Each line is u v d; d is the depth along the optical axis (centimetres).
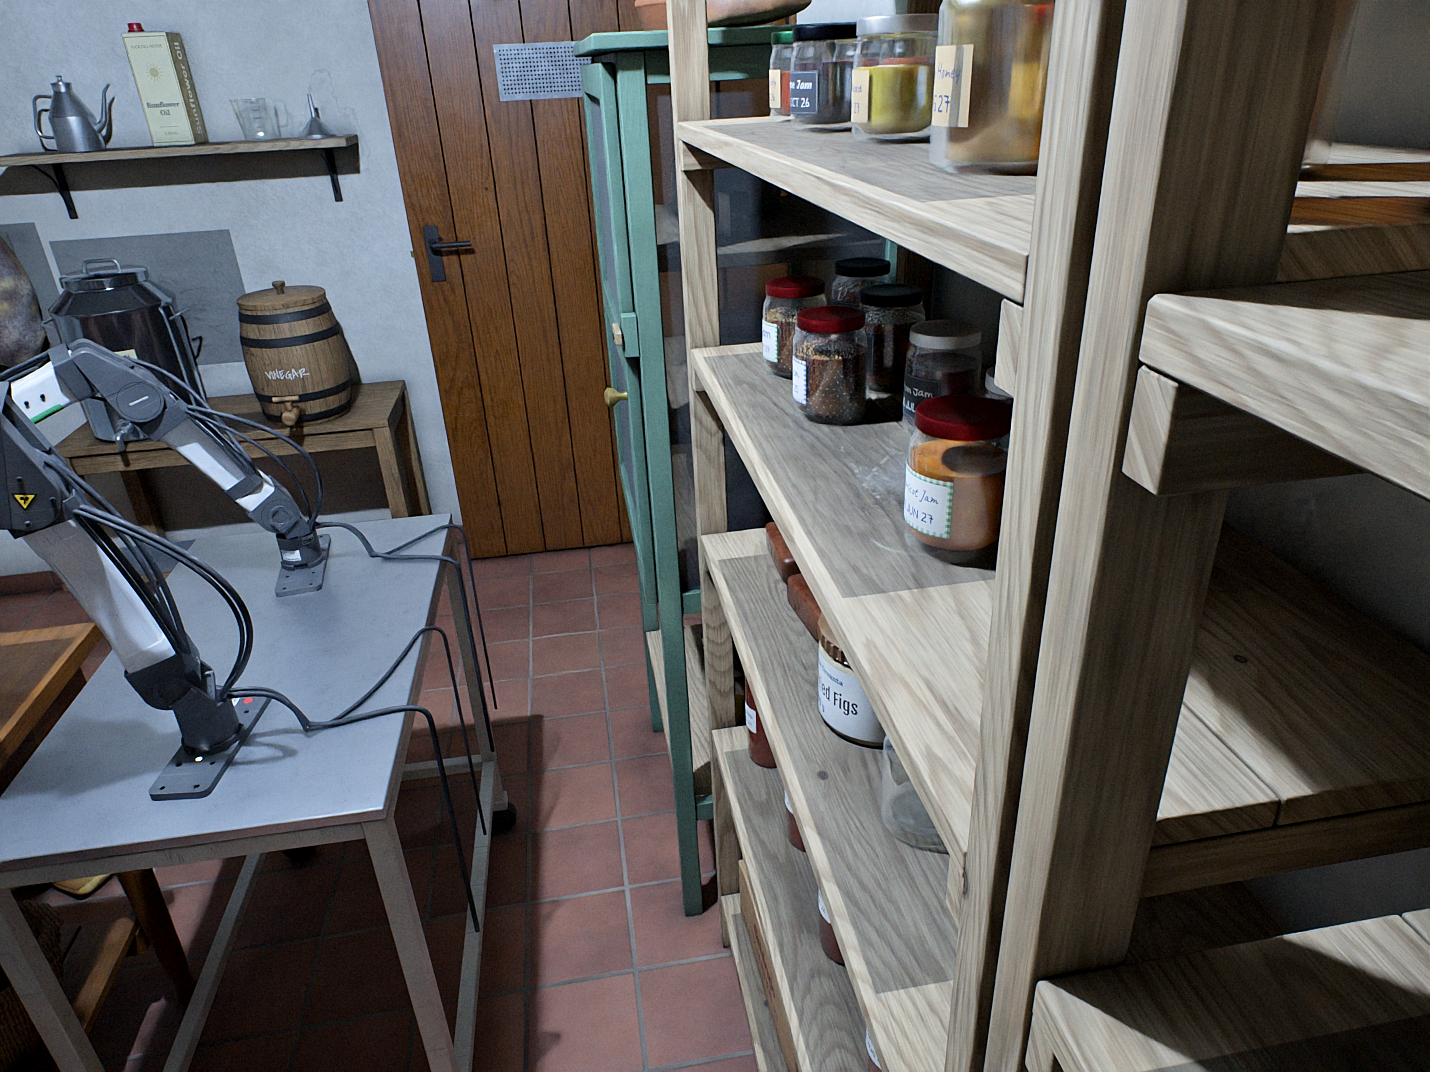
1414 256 35.0
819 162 62.7
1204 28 23.3
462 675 263.1
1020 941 39.5
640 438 142.3
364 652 134.5
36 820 106.3
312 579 152.7
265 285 288.8
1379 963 38.6
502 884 194.8
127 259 279.4
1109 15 26.6
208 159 271.5
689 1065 157.8
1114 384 27.9
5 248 263.9
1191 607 31.5
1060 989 38.2
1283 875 74.5
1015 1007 40.8
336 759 113.6
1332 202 38.8
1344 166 48.7
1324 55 24.2
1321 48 24.0
